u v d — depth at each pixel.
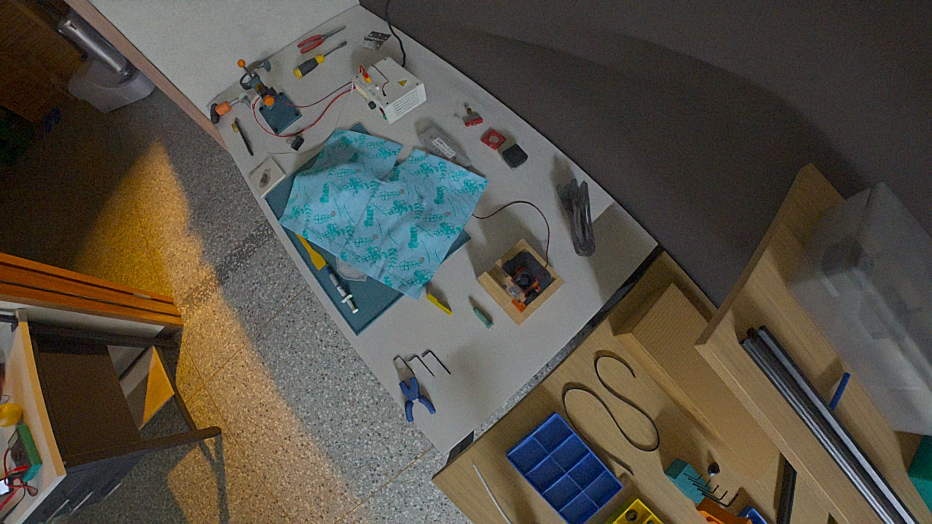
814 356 0.223
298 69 0.747
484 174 0.678
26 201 1.604
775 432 0.209
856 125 0.219
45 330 0.690
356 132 0.707
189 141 1.663
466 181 0.664
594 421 0.543
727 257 0.502
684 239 0.572
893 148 0.200
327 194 0.626
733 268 0.504
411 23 0.767
